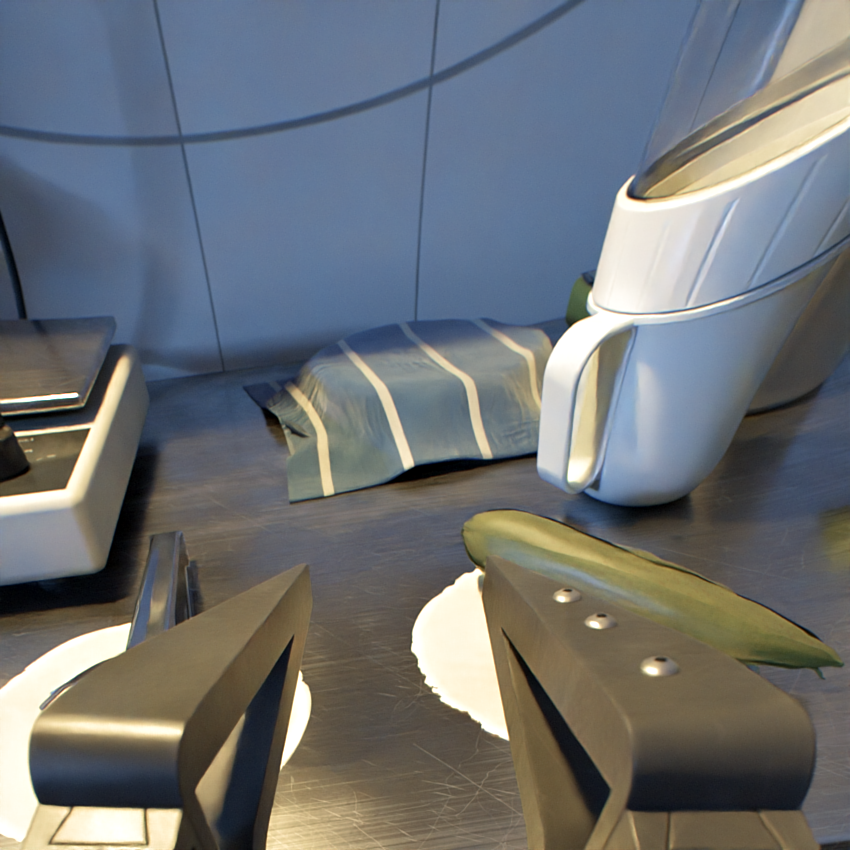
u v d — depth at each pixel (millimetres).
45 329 477
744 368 324
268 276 599
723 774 69
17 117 544
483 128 569
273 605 112
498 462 442
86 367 414
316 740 276
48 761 78
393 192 577
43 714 79
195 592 363
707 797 71
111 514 380
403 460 432
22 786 271
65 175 556
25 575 354
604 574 283
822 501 365
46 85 537
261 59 536
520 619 109
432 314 635
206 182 561
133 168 555
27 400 382
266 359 644
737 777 69
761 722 69
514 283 628
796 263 300
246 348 635
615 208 321
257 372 624
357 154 563
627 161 599
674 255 299
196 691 84
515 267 621
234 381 611
